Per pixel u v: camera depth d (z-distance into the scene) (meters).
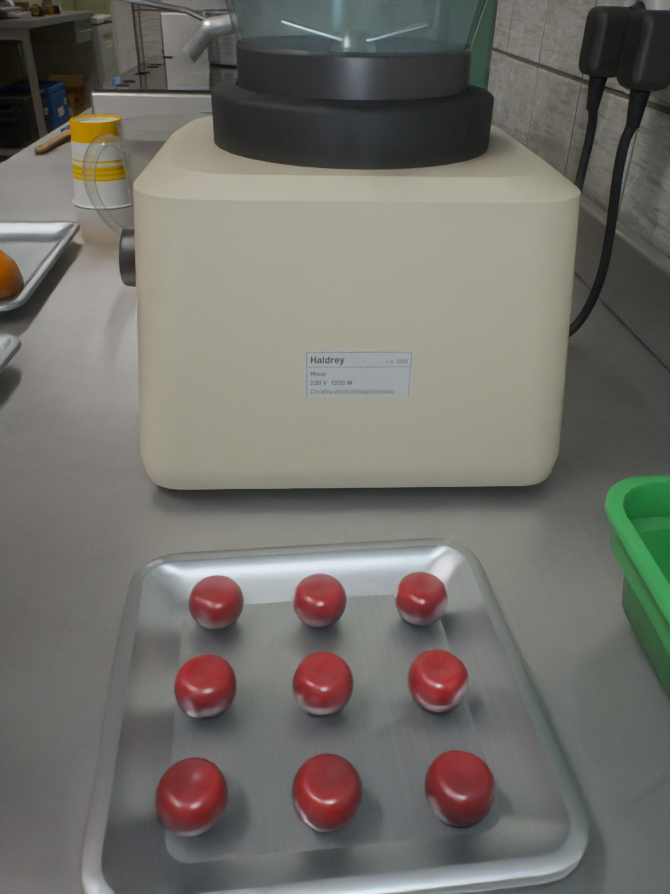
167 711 0.264
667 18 0.422
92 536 0.350
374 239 0.311
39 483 0.386
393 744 0.256
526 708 0.254
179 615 0.304
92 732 0.259
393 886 0.203
